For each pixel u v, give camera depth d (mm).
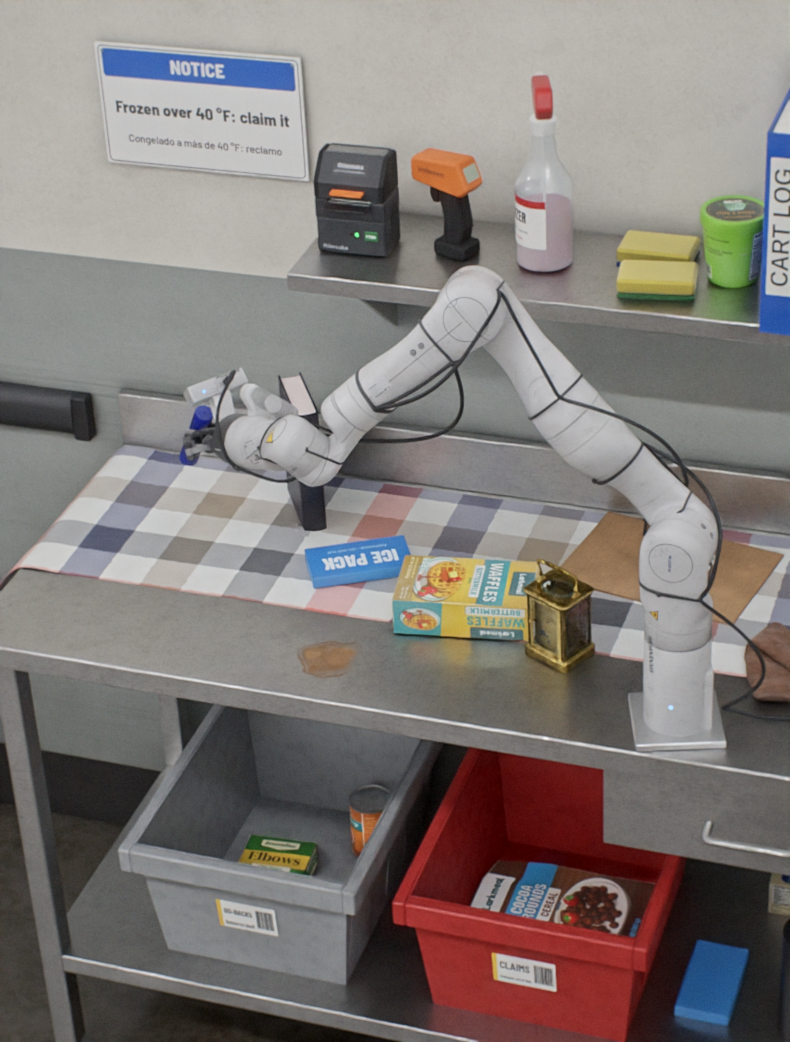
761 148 3368
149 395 3934
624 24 3338
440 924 3571
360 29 3476
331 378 3817
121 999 4104
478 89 3464
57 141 3751
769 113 3337
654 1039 3639
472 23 3413
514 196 3537
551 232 3366
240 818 4108
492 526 3720
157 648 3477
